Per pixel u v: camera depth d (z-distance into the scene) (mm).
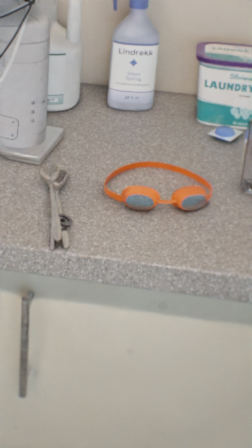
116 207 1087
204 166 1220
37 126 1212
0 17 1074
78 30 1363
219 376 1067
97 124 1350
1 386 1138
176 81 1508
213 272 953
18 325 1085
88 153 1242
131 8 1353
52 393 1128
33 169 1180
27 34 1136
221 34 1455
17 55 1148
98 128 1334
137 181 1162
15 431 1171
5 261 995
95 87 1515
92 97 1466
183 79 1504
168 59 1492
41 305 1064
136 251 986
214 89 1338
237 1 1425
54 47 1338
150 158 1236
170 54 1487
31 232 1014
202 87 1348
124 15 1470
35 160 1190
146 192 1068
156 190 1139
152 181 1164
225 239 1024
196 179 1173
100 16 1478
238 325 1027
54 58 1342
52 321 1073
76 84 1396
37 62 1163
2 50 1151
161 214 1075
